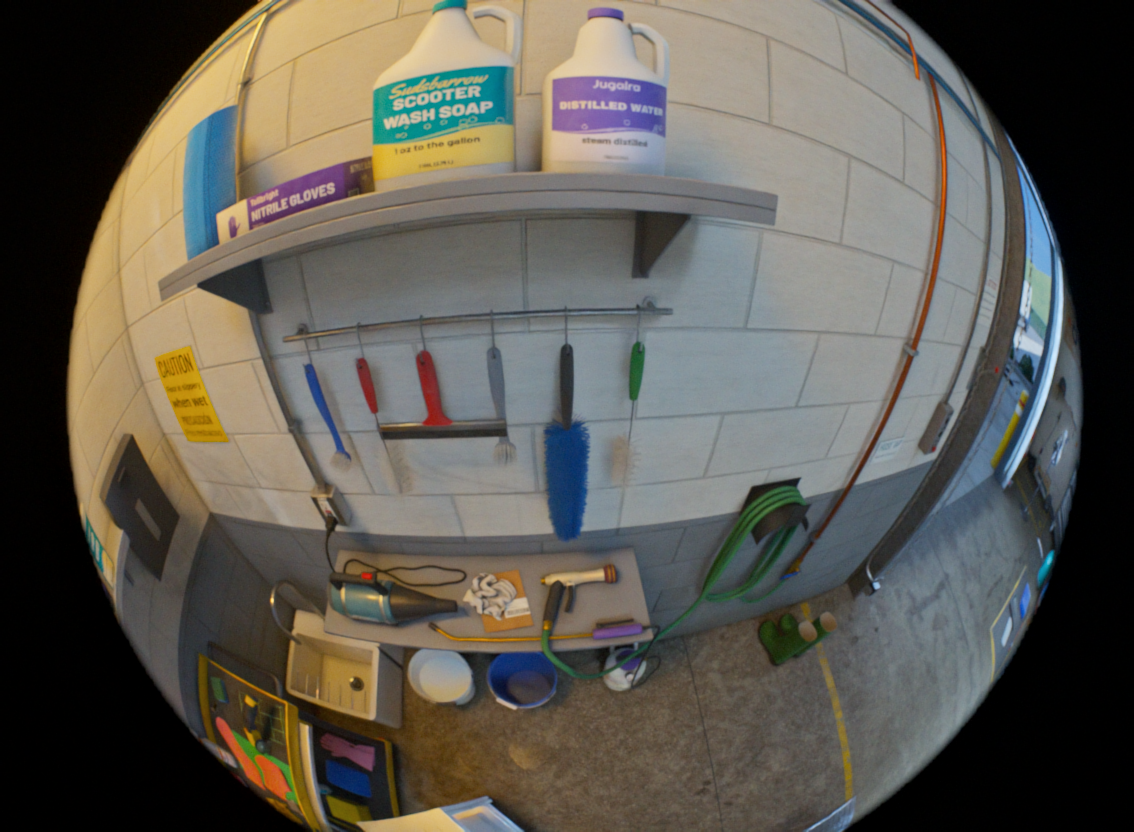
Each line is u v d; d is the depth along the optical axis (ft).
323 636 4.229
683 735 4.138
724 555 3.696
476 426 2.386
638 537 3.619
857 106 1.443
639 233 2.007
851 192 1.855
